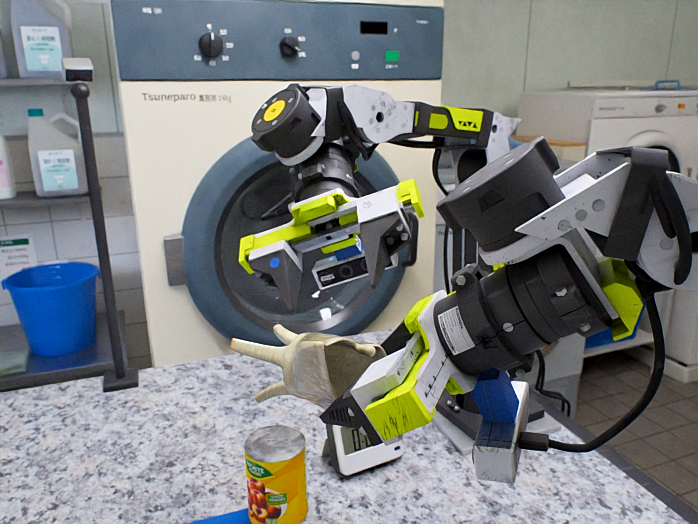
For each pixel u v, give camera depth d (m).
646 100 2.257
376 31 1.393
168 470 0.803
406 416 0.312
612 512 0.716
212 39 1.232
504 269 0.356
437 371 0.343
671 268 0.300
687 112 2.355
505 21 2.553
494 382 0.375
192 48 1.253
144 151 1.280
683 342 2.717
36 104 1.975
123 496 0.753
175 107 1.279
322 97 0.630
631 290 0.317
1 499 0.749
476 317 0.347
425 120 0.650
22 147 1.995
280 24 1.308
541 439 0.369
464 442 0.842
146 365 2.373
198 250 1.338
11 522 0.709
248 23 1.282
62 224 2.109
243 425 0.910
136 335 2.323
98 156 2.091
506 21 2.555
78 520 0.711
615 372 2.805
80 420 0.928
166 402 0.979
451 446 0.851
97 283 2.212
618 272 0.339
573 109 2.269
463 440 0.847
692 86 3.071
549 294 0.328
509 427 0.371
